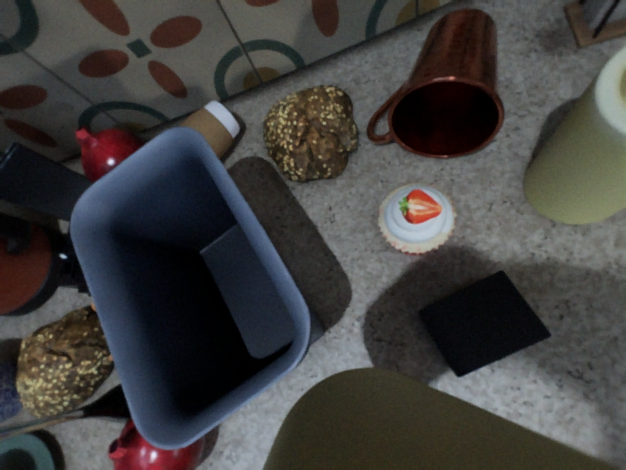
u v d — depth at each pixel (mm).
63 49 354
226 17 357
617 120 199
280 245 376
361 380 95
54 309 438
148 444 287
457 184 340
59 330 389
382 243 345
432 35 319
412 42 397
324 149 361
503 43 366
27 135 447
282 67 422
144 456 285
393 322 323
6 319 454
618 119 199
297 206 383
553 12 360
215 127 386
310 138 356
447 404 58
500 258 312
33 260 415
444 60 285
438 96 366
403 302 325
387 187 359
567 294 292
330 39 400
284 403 331
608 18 318
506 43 365
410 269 331
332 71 417
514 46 362
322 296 348
